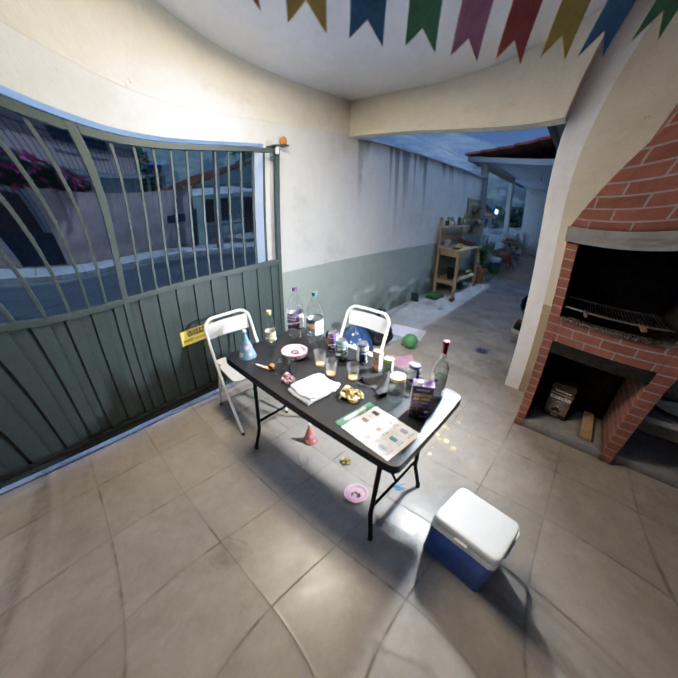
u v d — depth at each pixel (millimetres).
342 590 1240
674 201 1338
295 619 1125
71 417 1726
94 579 1243
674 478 1735
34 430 1611
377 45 1675
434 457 2051
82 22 1387
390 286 4419
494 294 5598
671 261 1689
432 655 1041
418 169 4028
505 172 7049
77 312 1577
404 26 1522
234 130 2008
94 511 1506
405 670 1008
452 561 1274
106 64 1441
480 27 960
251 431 2248
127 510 1522
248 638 1068
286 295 3031
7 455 1577
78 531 1416
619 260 1830
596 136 1755
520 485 1771
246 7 1455
